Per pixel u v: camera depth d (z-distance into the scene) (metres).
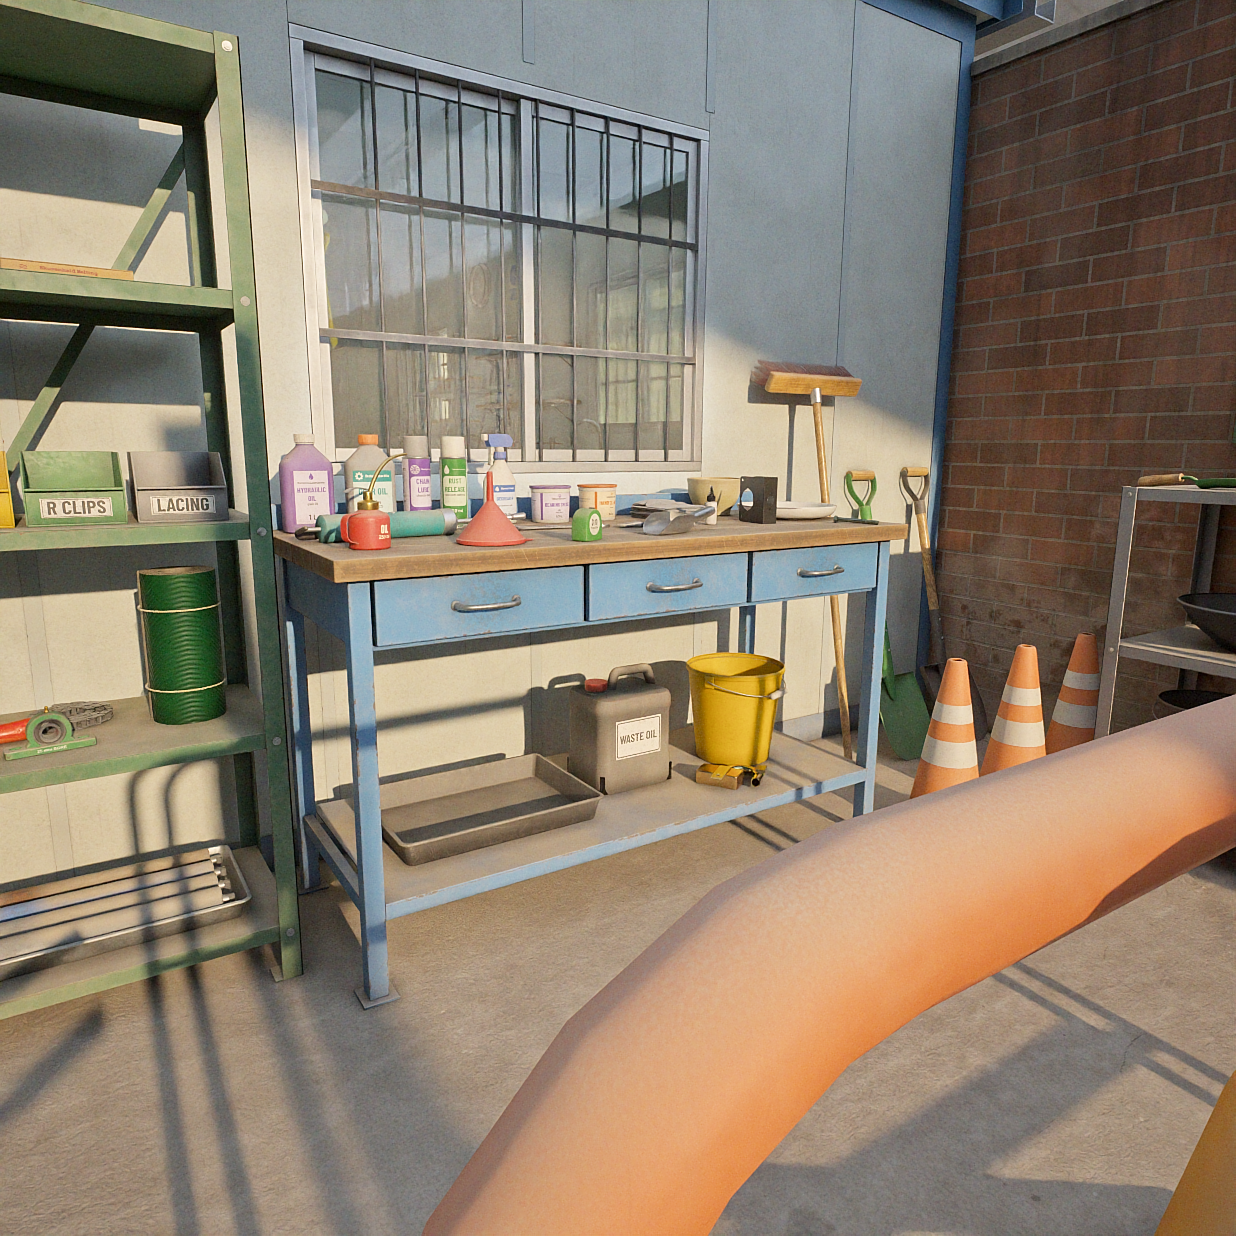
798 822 2.546
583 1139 0.109
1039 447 3.081
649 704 2.238
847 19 2.804
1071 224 2.911
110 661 1.952
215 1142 1.364
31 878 1.937
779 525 2.236
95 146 1.786
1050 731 2.847
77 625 1.906
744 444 2.857
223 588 1.979
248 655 2.112
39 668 1.879
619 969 1.824
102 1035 1.608
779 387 2.753
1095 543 2.949
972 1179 1.306
